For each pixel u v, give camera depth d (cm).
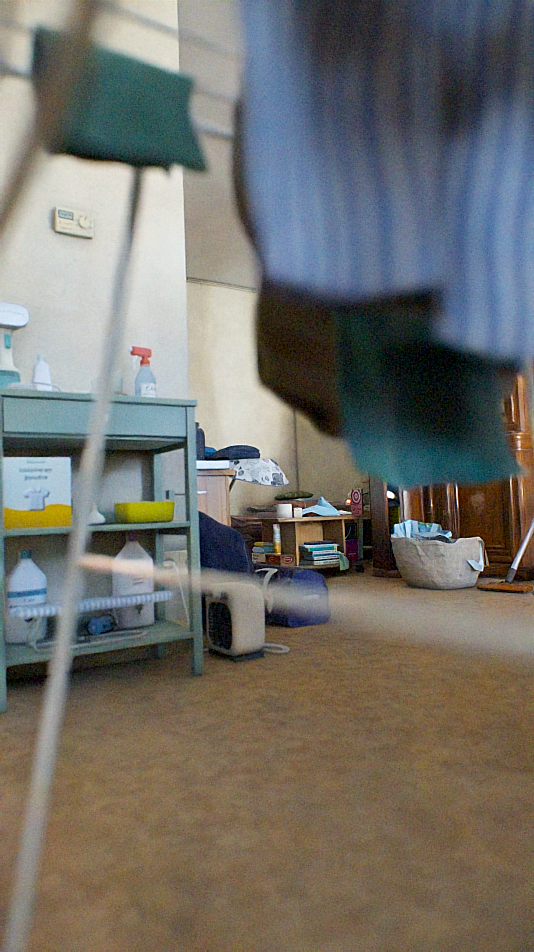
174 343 233.8
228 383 641.3
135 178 65.6
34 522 177.1
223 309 644.4
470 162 48.9
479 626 19.7
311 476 655.9
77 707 165.0
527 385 97.8
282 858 90.4
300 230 39.1
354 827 98.3
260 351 69.1
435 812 102.0
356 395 58.1
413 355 64.8
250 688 176.4
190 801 109.2
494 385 66.5
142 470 223.8
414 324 58.8
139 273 228.5
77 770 124.3
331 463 627.0
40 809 56.3
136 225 65.2
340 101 42.0
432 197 39.7
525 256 47.6
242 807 106.2
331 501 612.3
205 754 129.9
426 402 64.9
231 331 647.5
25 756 132.6
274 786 113.8
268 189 37.1
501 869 85.6
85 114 56.1
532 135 47.8
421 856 89.5
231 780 117.0
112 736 142.5
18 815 106.5
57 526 180.0
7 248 205.1
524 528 386.1
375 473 58.1
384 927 74.8
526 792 107.7
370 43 41.6
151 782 117.5
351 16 42.4
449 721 143.9
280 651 217.7
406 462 63.3
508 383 82.7
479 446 64.5
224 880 85.5
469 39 49.2
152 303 230.3
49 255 212.0
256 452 362.6
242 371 650.9
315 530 476.3
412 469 63.3
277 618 267.9
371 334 55.9
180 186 239.7
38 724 152.7
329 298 43.0
